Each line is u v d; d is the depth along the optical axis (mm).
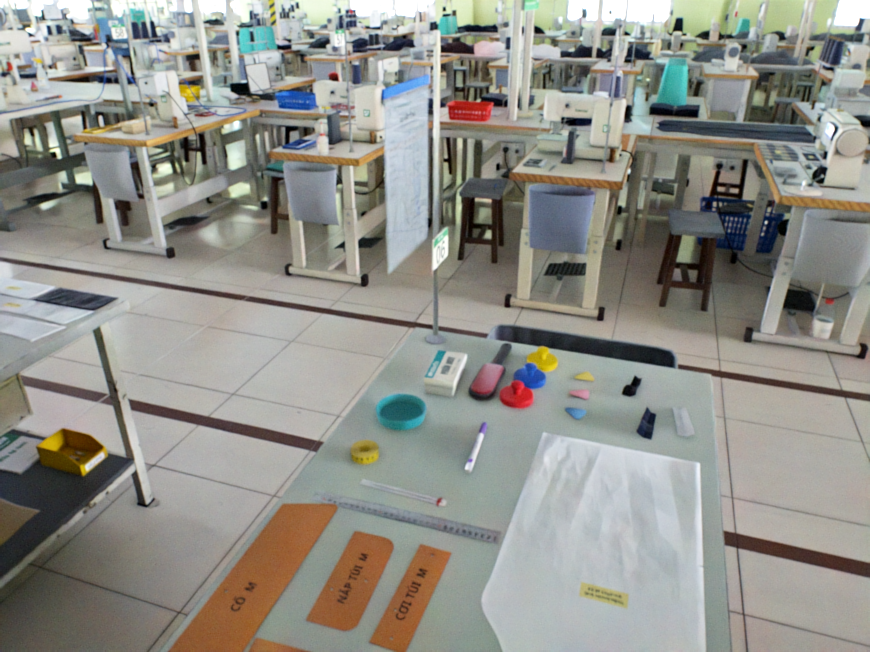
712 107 7232
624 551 987
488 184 4154
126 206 5071
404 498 1089
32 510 1900
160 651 836
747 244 4110
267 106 4962
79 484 2001
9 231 4634
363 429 1258
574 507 1070
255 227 4763
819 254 2873
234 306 3585
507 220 4943
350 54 8823
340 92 3796
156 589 1900
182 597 1876
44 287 1983
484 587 928
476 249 4389
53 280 3885
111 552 2023
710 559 976
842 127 2952
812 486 2311
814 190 2935
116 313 1887
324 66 8423
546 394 1371
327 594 913
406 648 839
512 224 4860
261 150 5039
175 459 2422
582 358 1505
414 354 1517
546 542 1002
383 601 906
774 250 4407
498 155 6868
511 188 5620
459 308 3579
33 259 4180
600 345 1679
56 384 2872
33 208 5137
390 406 1309
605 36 12579
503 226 4818
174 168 6103
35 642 1744
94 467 2072
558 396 1364
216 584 930
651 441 1230
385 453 1194
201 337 3265
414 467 1159
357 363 3048
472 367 1467
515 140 4363
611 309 3579
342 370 2992
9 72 6429
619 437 1241
